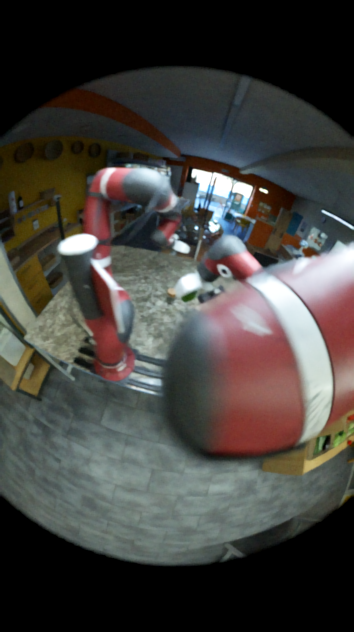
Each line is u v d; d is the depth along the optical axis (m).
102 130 1.005
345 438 0.561
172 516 0.567
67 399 1.220
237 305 0.061
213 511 0.617
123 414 1.284
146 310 1.008
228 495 0.769
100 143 1.563
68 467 0.733
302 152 0.792
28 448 0.658
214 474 0.967
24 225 1.248
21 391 0.811
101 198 0.327
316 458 0.587
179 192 6.319
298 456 0.677
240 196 6.967
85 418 1.155
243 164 3.715
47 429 0.925
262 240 4.101
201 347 0.053
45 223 1.660
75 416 1.135
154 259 1.422
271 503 0.561
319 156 0.524
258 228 3.851
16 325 0.786
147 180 0.269
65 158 1.161
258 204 5.900
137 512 0.558
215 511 0.615
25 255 1.240
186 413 0.051
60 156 1.034
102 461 0.908
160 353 0.834
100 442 1.038
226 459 0.051
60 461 0.744
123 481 0.810
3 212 0.726
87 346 0.771
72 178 1.650
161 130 1.790
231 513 0.567
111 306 0.303
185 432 0.057
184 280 0.527
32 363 1.210
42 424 0.935
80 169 1.670
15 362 0.832
